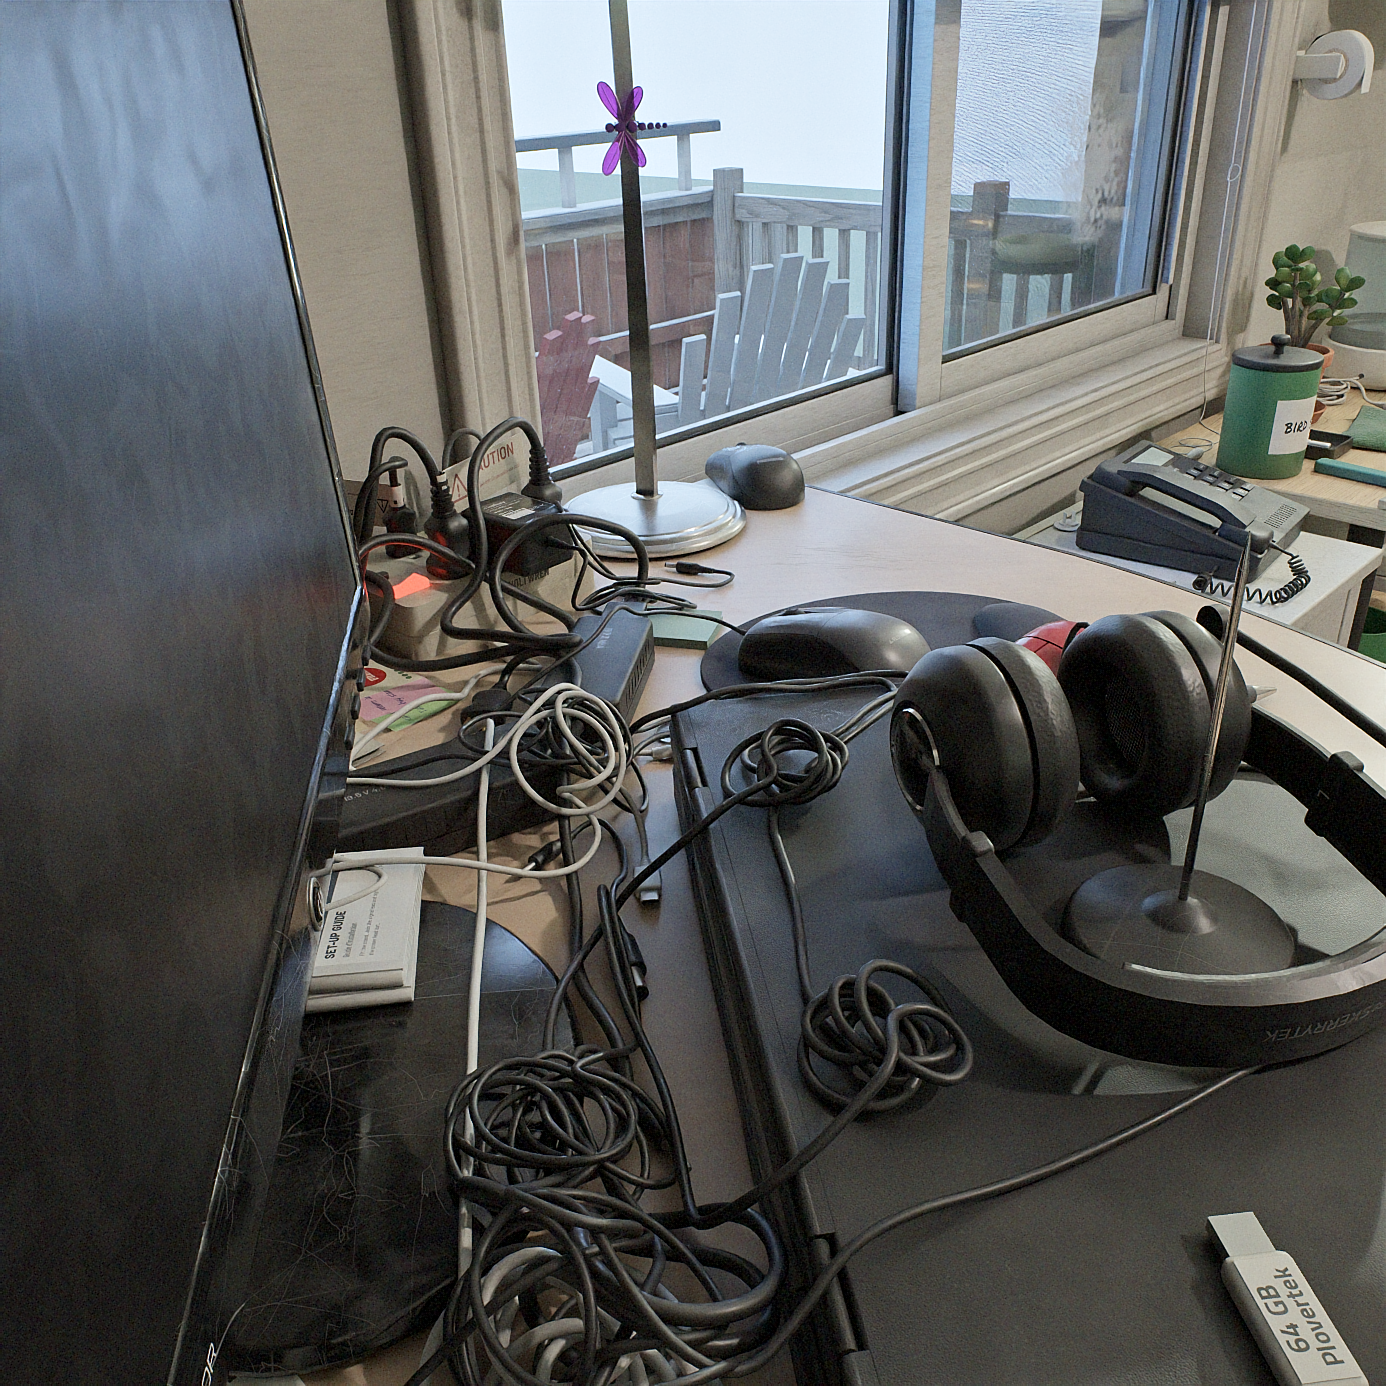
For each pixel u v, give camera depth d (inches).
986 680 17.21
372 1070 17.03
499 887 21.80
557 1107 15.82
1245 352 59.46
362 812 21.84
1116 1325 11.93
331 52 29.21
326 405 21.95
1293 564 51.58
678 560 35.18
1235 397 59.41
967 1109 14.38
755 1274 13.93
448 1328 13.51
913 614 30.97
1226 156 65.20
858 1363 11.69
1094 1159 13.69
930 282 52.84
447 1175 15.58
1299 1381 11.05
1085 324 63.31
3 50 9.67
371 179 30.88
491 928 20.07
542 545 30.53
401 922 19.06
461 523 30.44
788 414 50.73
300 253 30.16
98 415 10.71
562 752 22.71
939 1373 11.57
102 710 9.91
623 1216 15.06
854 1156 13.84
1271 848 18.68
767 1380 13.63
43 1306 7.67
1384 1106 14.21
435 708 27.64
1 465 8.65
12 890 7.98
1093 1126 14.10
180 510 12.74
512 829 23.15
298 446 19.47
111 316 11.39
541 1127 16.33
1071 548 56.10
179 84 15.01
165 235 13.53
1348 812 17.30
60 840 8.80
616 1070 17.47
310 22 28.66
